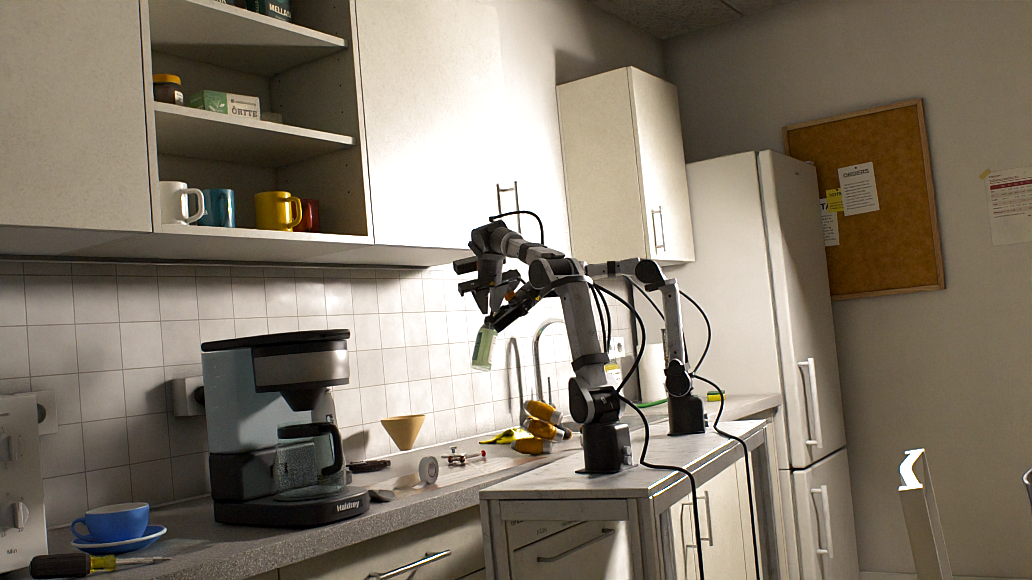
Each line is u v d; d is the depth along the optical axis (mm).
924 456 1673
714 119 4280
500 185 2568
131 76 1637
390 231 2170
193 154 2056
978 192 3636
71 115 1533
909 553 3792
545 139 3432
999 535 3595
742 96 4201
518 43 3350
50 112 1502
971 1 3641
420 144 2297
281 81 2272
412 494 1810
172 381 2002
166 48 2017
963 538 3672
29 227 1468
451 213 2371
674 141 3593
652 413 3106
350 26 2135
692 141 4345
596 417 1728
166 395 1990
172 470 1981
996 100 3594
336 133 2162
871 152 3860
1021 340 3550
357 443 2451
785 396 3448
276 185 2284
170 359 2008
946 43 3698
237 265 2186
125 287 1936
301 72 2231
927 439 3752
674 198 3532
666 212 3457
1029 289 3533
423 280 2749
